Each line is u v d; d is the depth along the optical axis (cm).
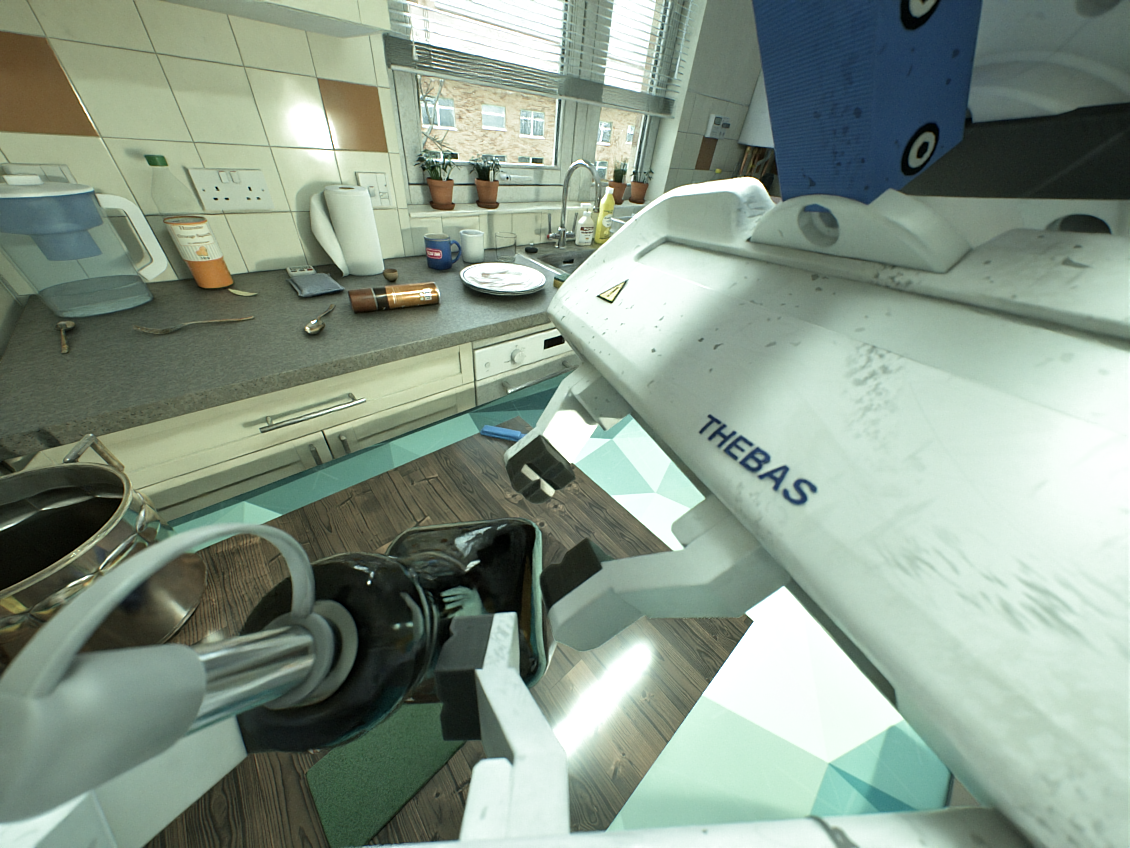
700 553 7.0
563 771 5.3
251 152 95.5
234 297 94.4
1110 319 5.1
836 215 8.0
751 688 53.9
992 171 7.9
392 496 73.5
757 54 191.7
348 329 87.5
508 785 5.2
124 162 83.8
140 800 6.1
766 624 61.4
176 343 75.7
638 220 15.5
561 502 76.7
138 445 66.8
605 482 82.4
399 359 86.1
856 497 5.4
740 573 6.8
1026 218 8.2
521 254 148.8
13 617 36.3
